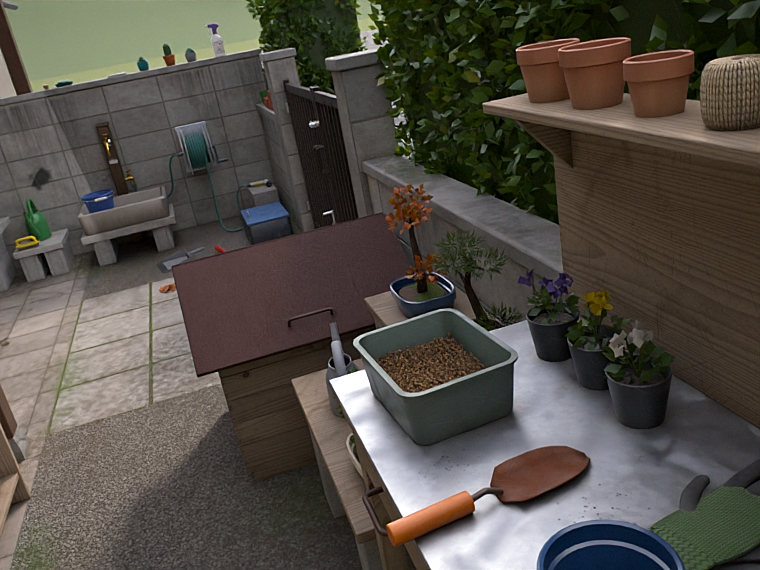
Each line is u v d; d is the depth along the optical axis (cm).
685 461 94.2
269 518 219.4
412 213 181.8
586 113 99.4
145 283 458.8
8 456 245.3
